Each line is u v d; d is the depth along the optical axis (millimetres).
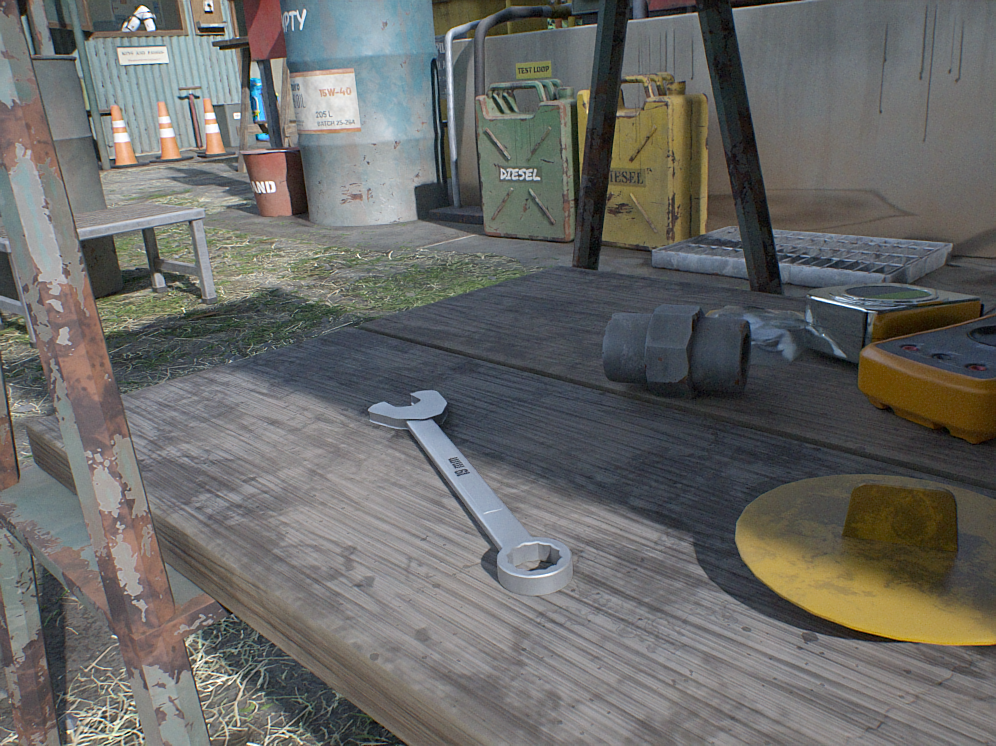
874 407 489
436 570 358
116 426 378
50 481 544
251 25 3728
